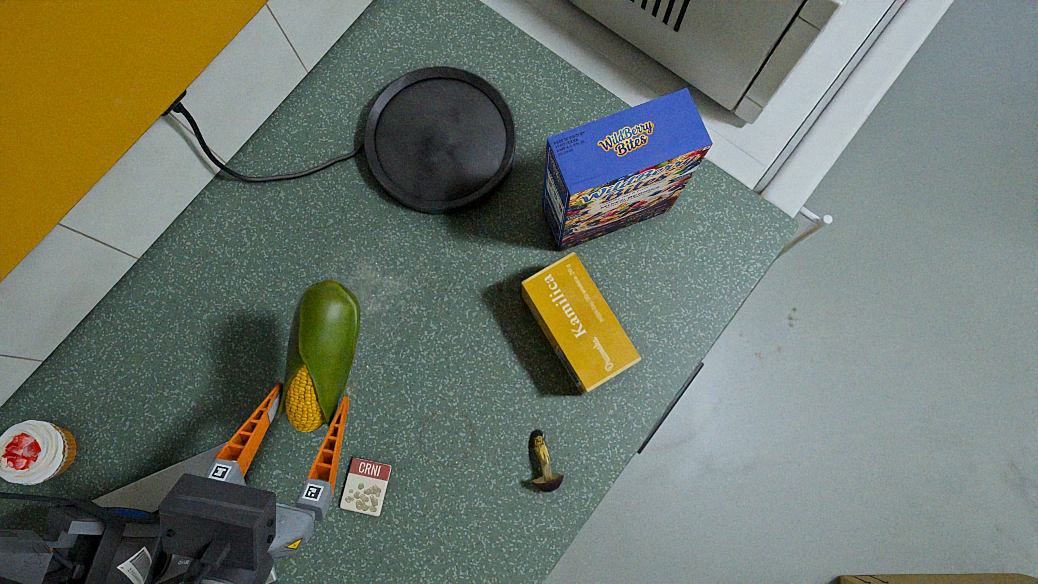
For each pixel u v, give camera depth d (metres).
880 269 1.742
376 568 0.757
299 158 0.850
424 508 0.769
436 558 0.758
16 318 0.721
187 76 0.275
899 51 0.934
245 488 0.486
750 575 1.602
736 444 1.660
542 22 0.940
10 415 0.791
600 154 0.637
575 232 0.765
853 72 0.935
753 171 0.897
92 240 0.739
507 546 0.760
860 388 1.685
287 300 0.815
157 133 0.719
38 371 0.800
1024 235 1.758
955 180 1.787
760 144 0.905
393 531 0.764
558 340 0.725
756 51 0.771
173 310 0.813
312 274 0.821
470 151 0.833
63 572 0.604
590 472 0.775
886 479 1.643
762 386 1.686
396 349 0.803
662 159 0.637
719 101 0.894
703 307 0.812
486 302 0.814
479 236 0.830
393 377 0.797
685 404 1.678
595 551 1.613
